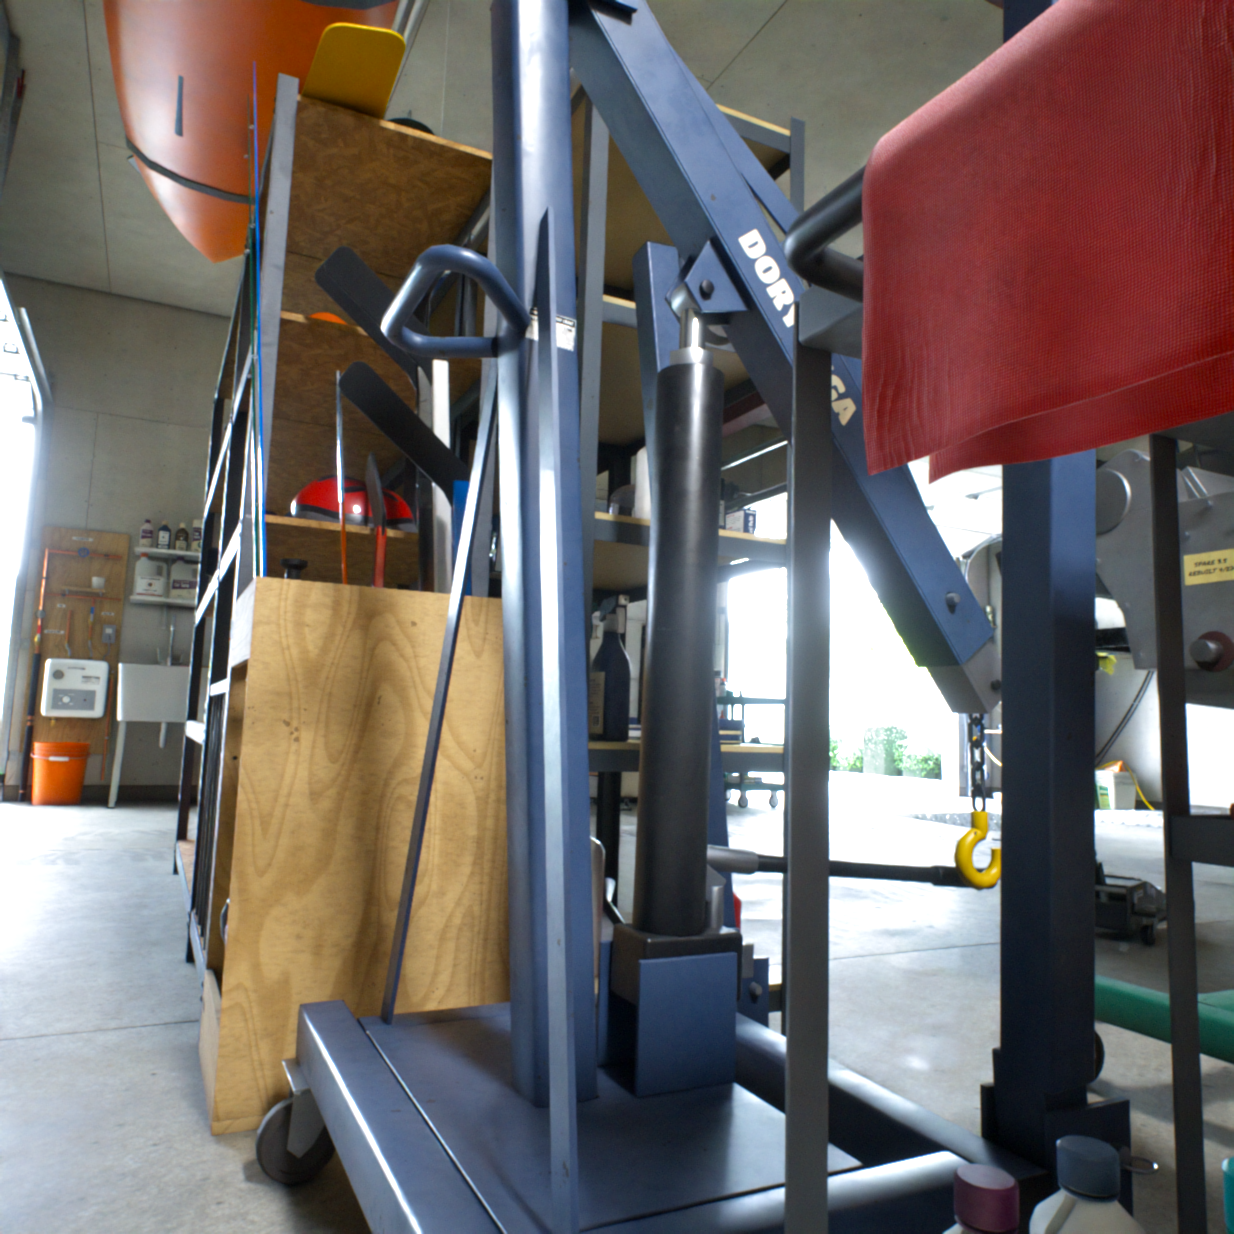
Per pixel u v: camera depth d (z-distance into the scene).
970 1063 1.696
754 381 1.231
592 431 1.672
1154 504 0.773
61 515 6.147
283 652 1.407
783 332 1.164
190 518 6.488
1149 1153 1.347
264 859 1.368
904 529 1.221
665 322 1.557
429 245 2.433
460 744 1.512
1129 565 1.697
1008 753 0.897
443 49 3.977
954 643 1.241
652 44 1.118
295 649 1.415
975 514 8.371
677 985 1.002
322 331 1.882
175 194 3.246
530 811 0.965
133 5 2.399
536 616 0.984
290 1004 1.366
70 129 4.606
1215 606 1.553
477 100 4.295
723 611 8.290
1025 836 0.879
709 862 1.136
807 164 4.698
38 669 5.961
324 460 2.825
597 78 1.137
